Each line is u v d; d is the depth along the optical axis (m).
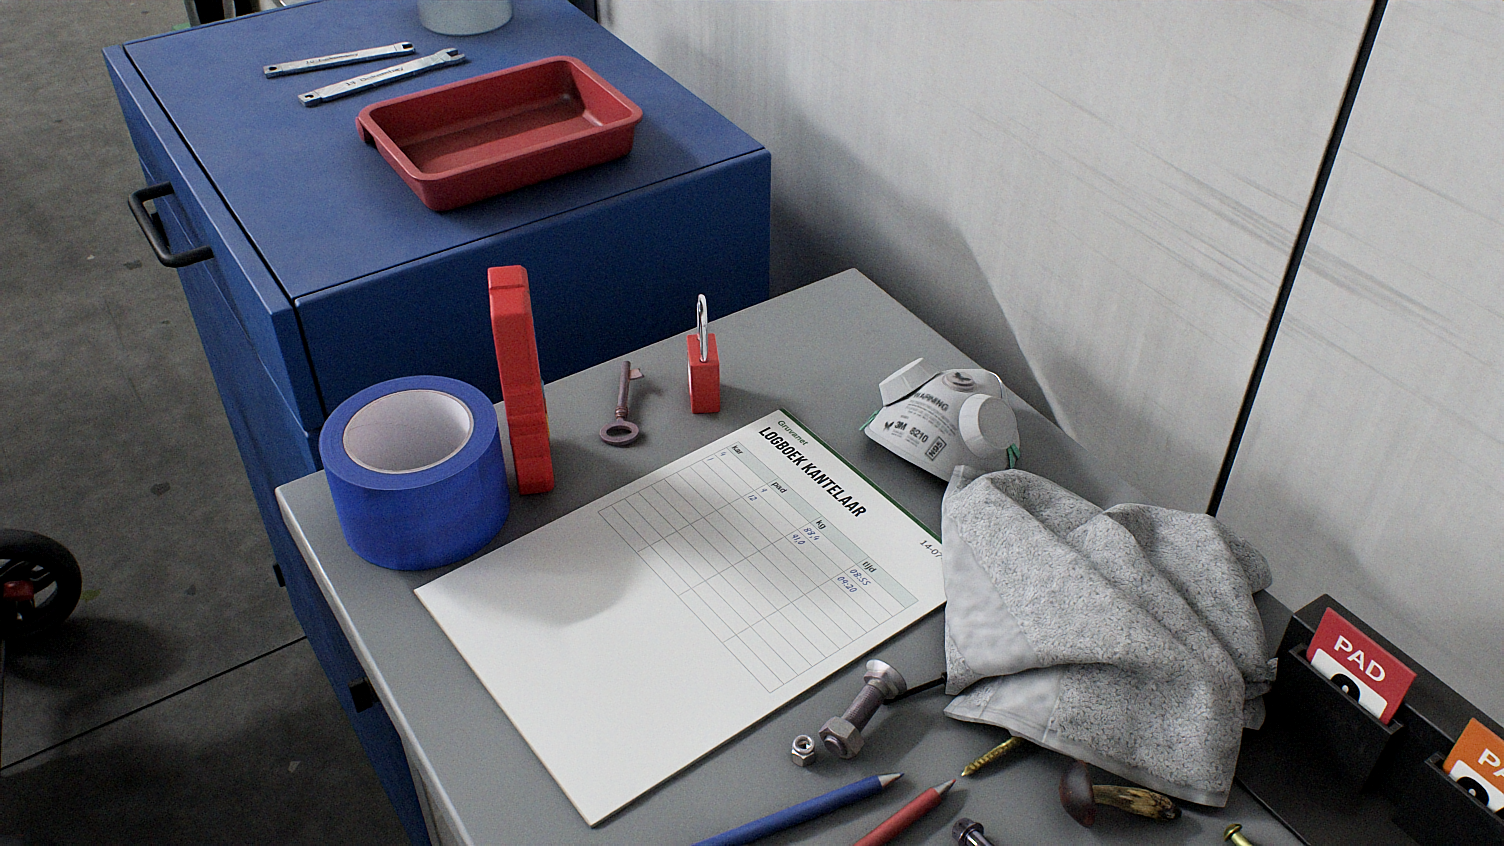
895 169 1.247
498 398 1.124
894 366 0.992
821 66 1.291
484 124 1.174
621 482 0.892
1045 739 0.703
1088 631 0.708
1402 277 0.824
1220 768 0.691
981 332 1.225
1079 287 1.086
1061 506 0.845
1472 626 0.875
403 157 1.053
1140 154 0.974
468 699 0.752
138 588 2.011
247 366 1.212
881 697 0.733
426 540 0.812
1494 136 0.741
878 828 0.679
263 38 1.317
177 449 2.257
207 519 2.127
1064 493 0.858
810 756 0.714
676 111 1.201
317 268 1.001
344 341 1.004
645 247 1.123
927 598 0.808
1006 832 0.687
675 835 0.685
